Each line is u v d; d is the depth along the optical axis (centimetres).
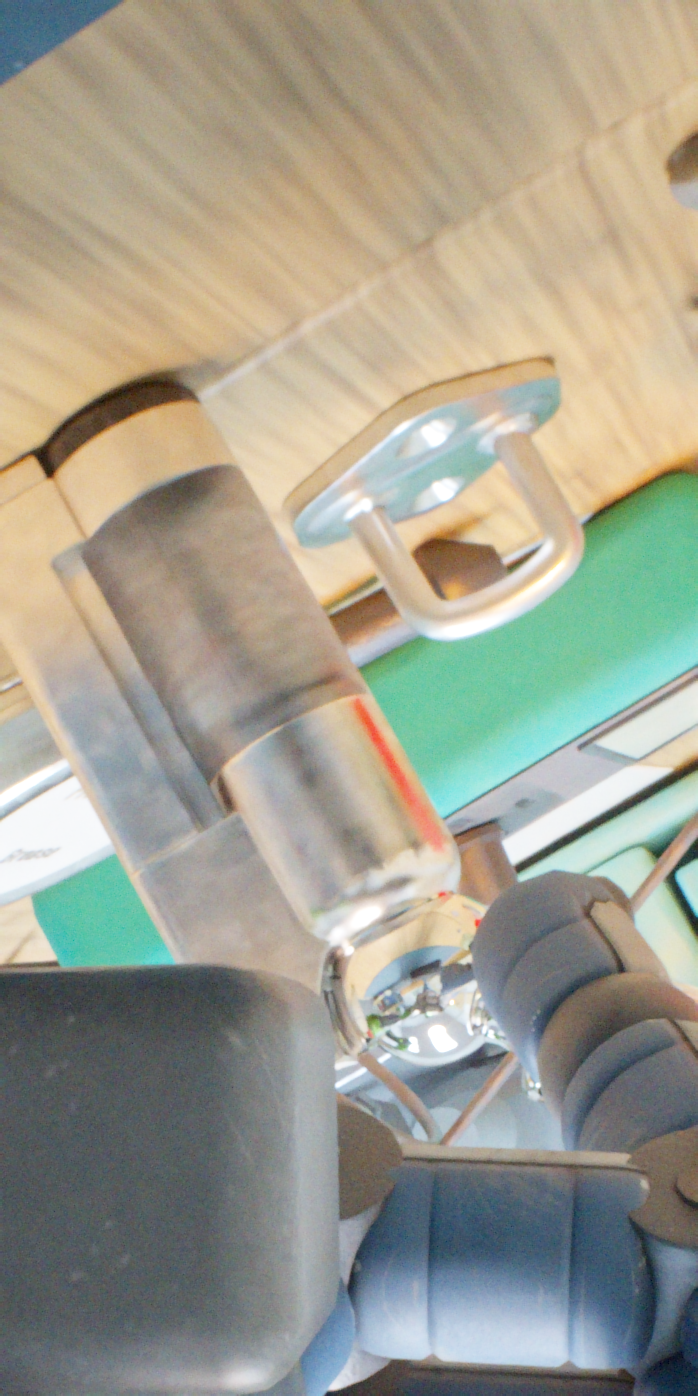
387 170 25.4
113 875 47.9
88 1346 9.7
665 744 51.5
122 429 27.4
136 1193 9.6
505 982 24.5
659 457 43.4
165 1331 9.6
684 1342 18.8
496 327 32.2
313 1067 10.5
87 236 23.4
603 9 24.0
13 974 9.8
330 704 27.3
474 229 28.5
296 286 27.4
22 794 30.7
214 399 29.6
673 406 40.6
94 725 27.9
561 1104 23.3
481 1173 19.1
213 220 24.5
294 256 26.5
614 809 88.4
